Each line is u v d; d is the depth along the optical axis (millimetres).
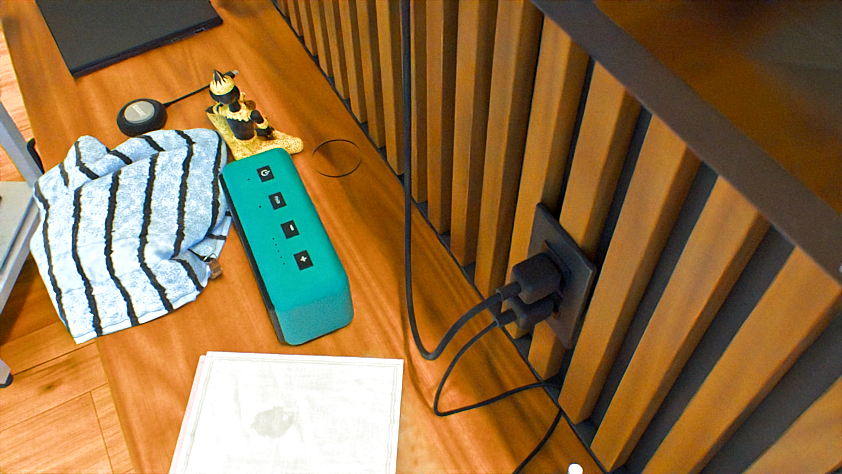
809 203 189
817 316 328
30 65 976
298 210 701
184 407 669
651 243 430
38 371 1307
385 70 727
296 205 705
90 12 1017
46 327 1363
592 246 513
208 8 1017
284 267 660
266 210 701
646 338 472
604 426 588
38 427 1242
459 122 609
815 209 188
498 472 627
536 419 655
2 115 1246
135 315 722
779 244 358
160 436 653
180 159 793
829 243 188
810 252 195
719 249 370
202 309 734
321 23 876
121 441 1223
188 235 744
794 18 170
